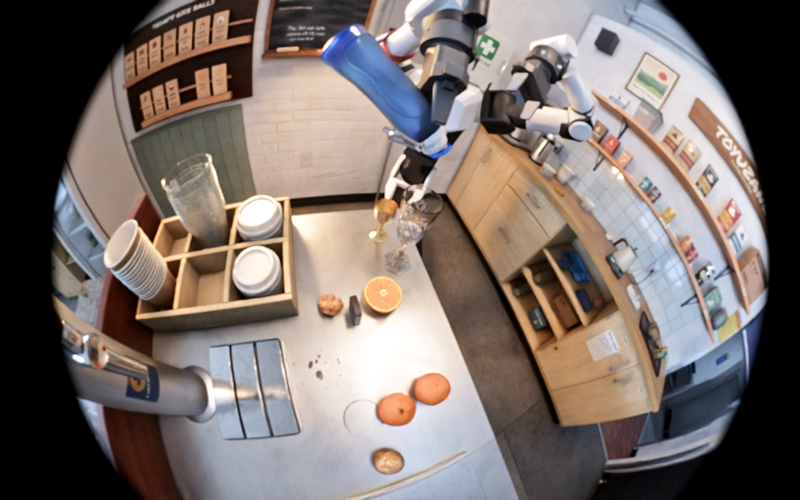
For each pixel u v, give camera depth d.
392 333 0.386
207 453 0.147
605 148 0.957
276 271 0.302
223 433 0.172
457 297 1.595
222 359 0.237
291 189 1.465
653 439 1.054
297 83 0.850
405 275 0.467
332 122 1.162
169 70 0.299
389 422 0.263
